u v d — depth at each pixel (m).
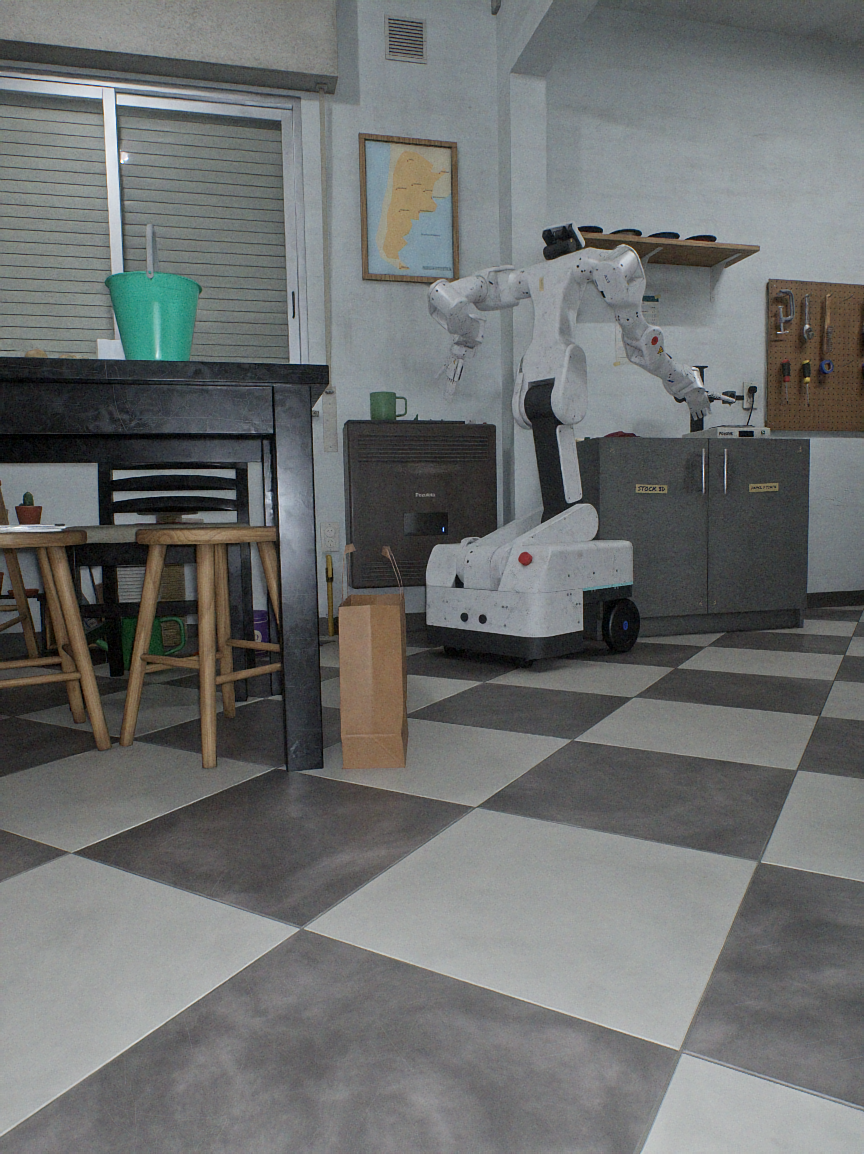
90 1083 0.664
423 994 0.780
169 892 1.006
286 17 2.863
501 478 3.335
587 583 2.469
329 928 0.910
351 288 3.122
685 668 2.380
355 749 1.488
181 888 1.018
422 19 3.102
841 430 3.706
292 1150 0.589
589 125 3.310
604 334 3.399
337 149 3.068
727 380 3.562
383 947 0.867
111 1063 0.688
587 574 2.467
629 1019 0.734
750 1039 0.702
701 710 1.872
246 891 1.005
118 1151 0.591
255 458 2.111
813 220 3.607
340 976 0.814
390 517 3.060
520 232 3.119
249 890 1.007
